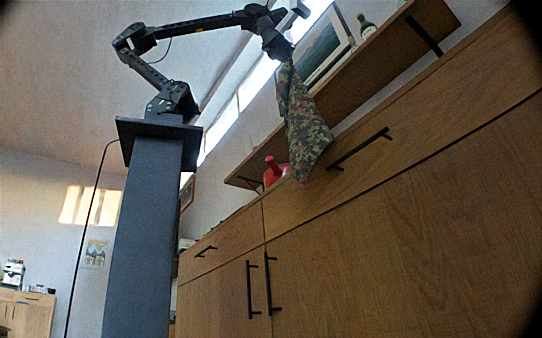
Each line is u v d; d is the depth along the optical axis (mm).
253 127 2067
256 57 2767
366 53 967
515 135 341
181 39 2676
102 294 3719
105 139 3887
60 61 2708
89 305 3554
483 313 325
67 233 3818
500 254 328
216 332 917
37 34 2395
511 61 358
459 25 865
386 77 1069
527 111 330
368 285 491
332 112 1229
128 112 3475
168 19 2480
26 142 3754
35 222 3621
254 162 1534
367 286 492
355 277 519
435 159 441
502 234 332
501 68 371
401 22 861
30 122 3418
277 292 702
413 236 443
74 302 3463
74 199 4096
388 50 958
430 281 400
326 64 1463
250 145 1729
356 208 557
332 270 571
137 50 904
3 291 2723
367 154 566
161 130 557
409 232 451
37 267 3386
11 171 3702
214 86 3211
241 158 2116
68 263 3646
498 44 378
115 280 411
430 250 413
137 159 531
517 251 310
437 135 446
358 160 583
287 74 745
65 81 2940
